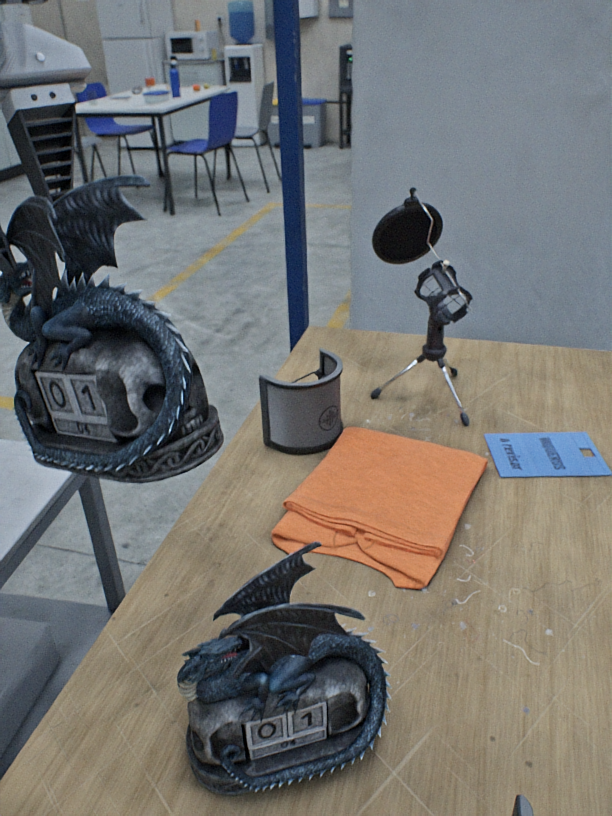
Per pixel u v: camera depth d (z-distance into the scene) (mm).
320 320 3290
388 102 1445
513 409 1059
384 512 820
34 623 1291
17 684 1199
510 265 1540
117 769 577
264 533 829
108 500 2130
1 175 6279
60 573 1858
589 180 1392
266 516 856
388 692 632
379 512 820
